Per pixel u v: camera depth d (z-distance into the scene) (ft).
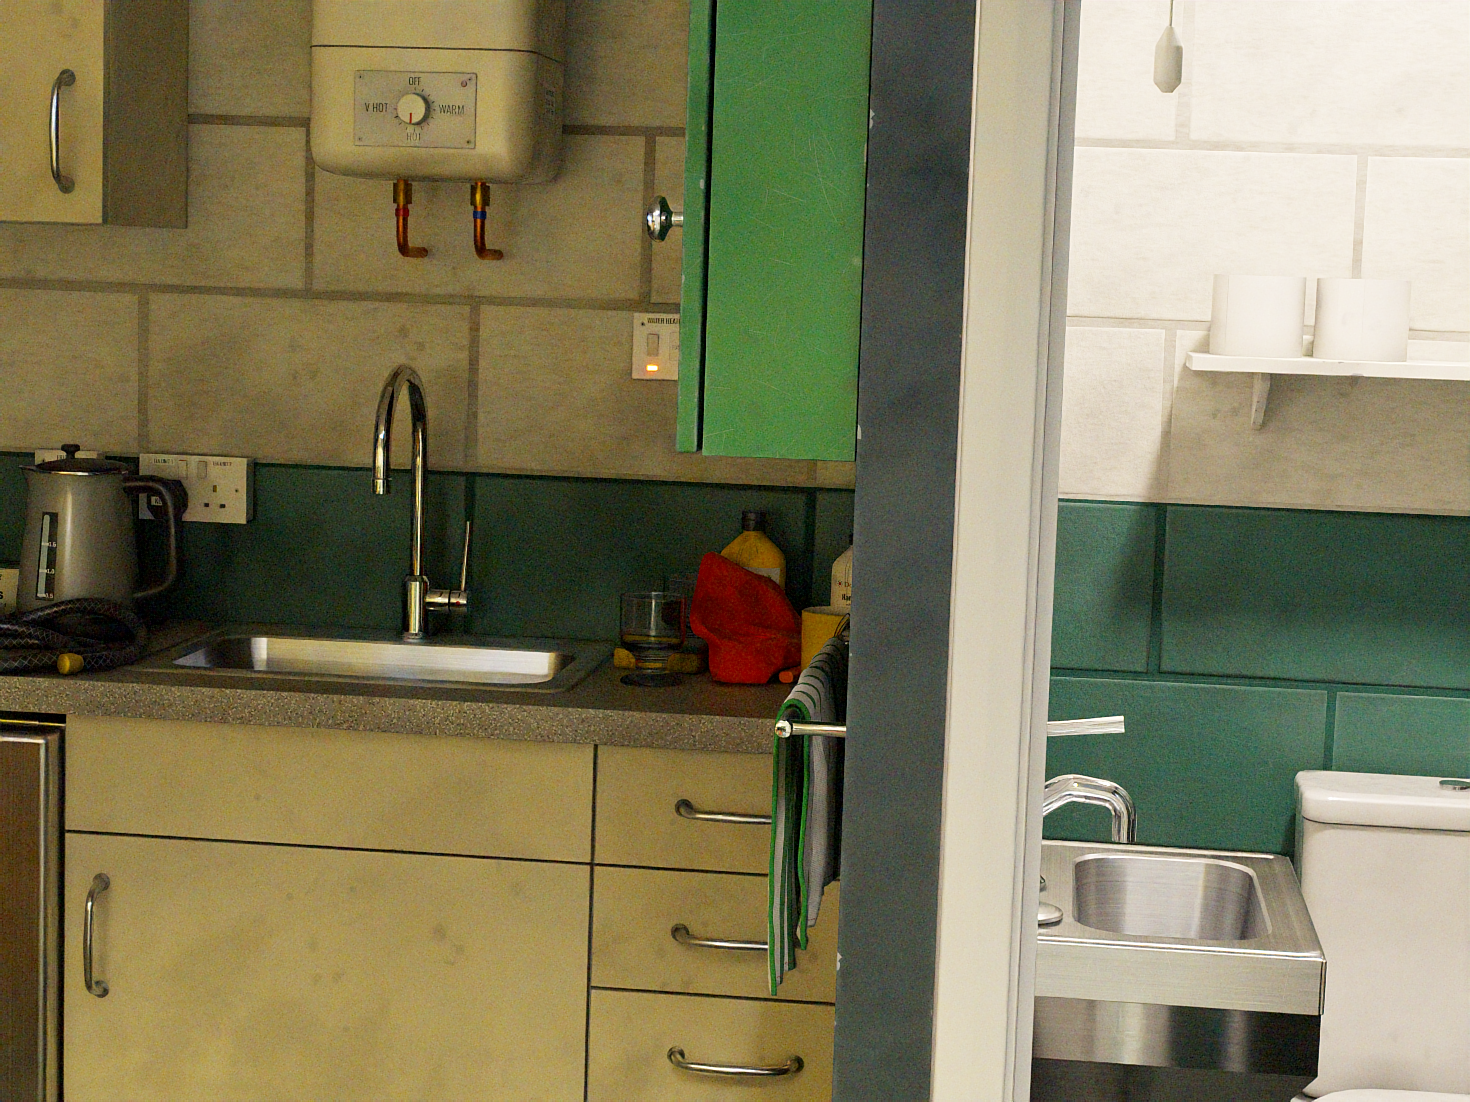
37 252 11.428
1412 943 10.364
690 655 10.415
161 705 9.764
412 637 11.047
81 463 10.776
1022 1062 6.332
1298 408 10.797
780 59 6.022
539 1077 9.858
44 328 11.462
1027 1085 6.336
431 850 9.822
